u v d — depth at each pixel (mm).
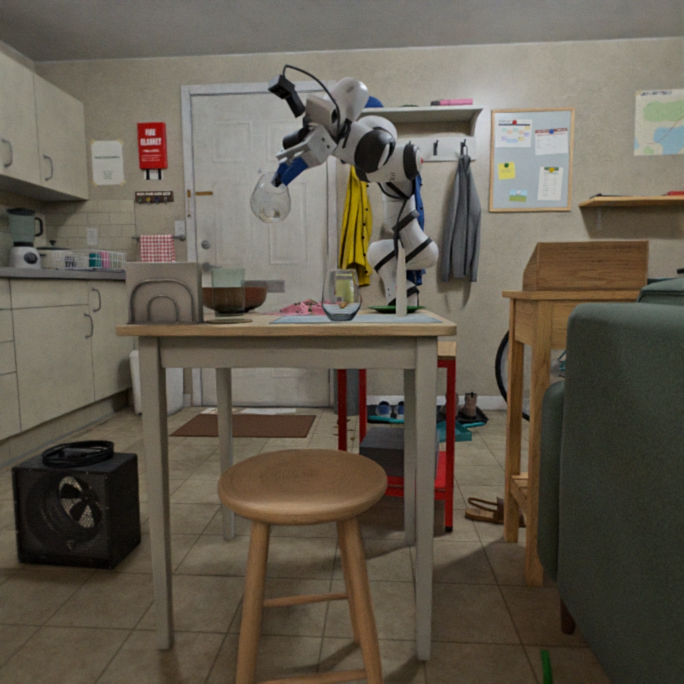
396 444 1770
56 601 1295
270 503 819
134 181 3273
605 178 3079
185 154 3220
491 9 2657
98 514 1561
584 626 912
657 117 3021
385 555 1505
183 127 3202
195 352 1047
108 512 1415
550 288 1266
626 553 756
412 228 1692
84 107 3244
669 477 650
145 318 1029
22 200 3119
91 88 3228
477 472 2167
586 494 907
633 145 3048
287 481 916
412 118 3041
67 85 3236
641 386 724
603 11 2684
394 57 3086
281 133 3176
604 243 1242
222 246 3277
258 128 3185
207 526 1696
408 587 1344
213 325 990
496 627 1185
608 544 823
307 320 1083
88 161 3279
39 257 2976
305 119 1099
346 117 1116
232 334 986
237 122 3186
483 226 3157
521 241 3151
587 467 904
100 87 3223
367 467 979
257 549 846
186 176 3234
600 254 1246
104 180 3284
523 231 3144
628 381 761
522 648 1116
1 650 1121
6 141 2534
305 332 976
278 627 1190
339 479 923
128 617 1230
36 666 1073
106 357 3034
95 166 3278
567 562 1002
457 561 1469
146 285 1022
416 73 3087
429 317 1155
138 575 1410
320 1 2570
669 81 2997
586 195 3096
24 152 2695
